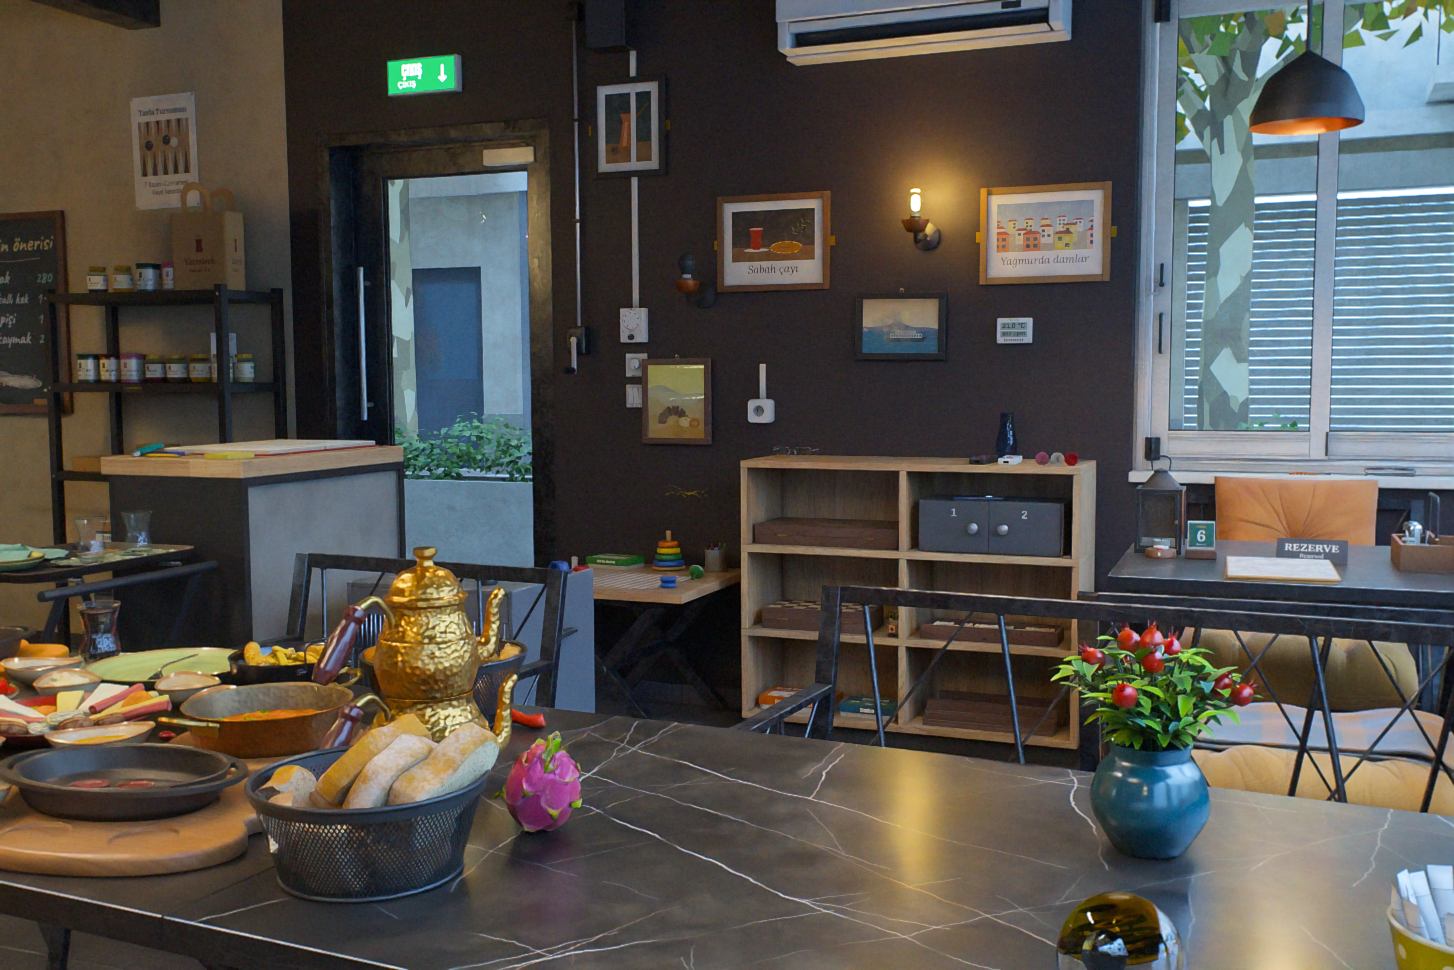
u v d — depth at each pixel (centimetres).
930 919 116.8
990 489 460.3
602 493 514.6
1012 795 150.4
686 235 494.3
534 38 510.6
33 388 612.5
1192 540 335.6
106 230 592.0
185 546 314.0
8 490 624.2
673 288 497.7
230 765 145.1
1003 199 451.2
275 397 561.8
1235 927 115.1
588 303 510.7
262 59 555.8
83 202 595.5
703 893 122.8
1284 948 111.0
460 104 524.2
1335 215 422.8
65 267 600.6
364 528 352.2
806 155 475.7
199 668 214.2
